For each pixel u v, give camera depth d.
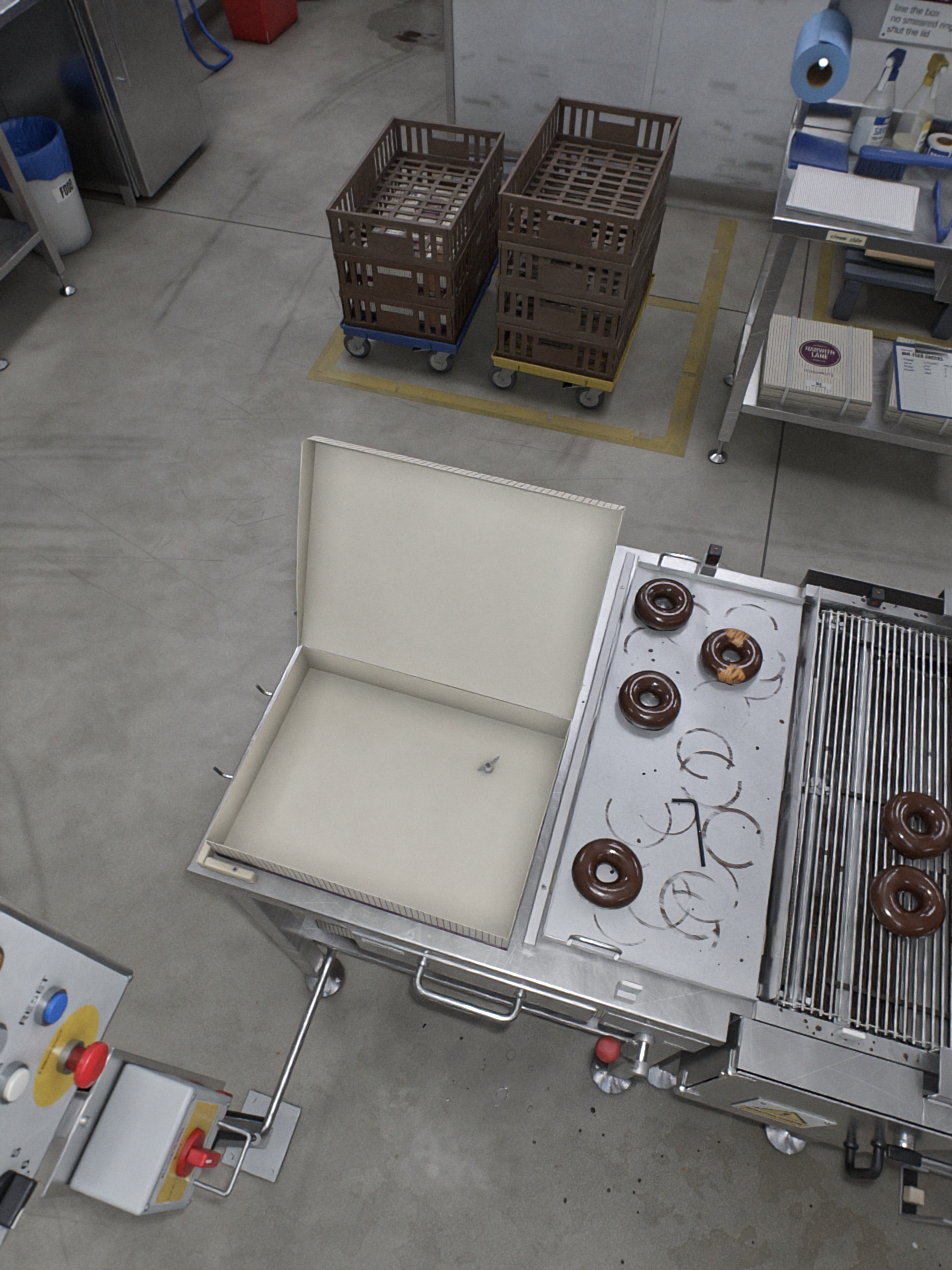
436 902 1.092
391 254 2.557
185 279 3.260
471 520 1.084
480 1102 1.725
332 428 2.801
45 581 2.463
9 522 2.589
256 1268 1.572
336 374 2.946
